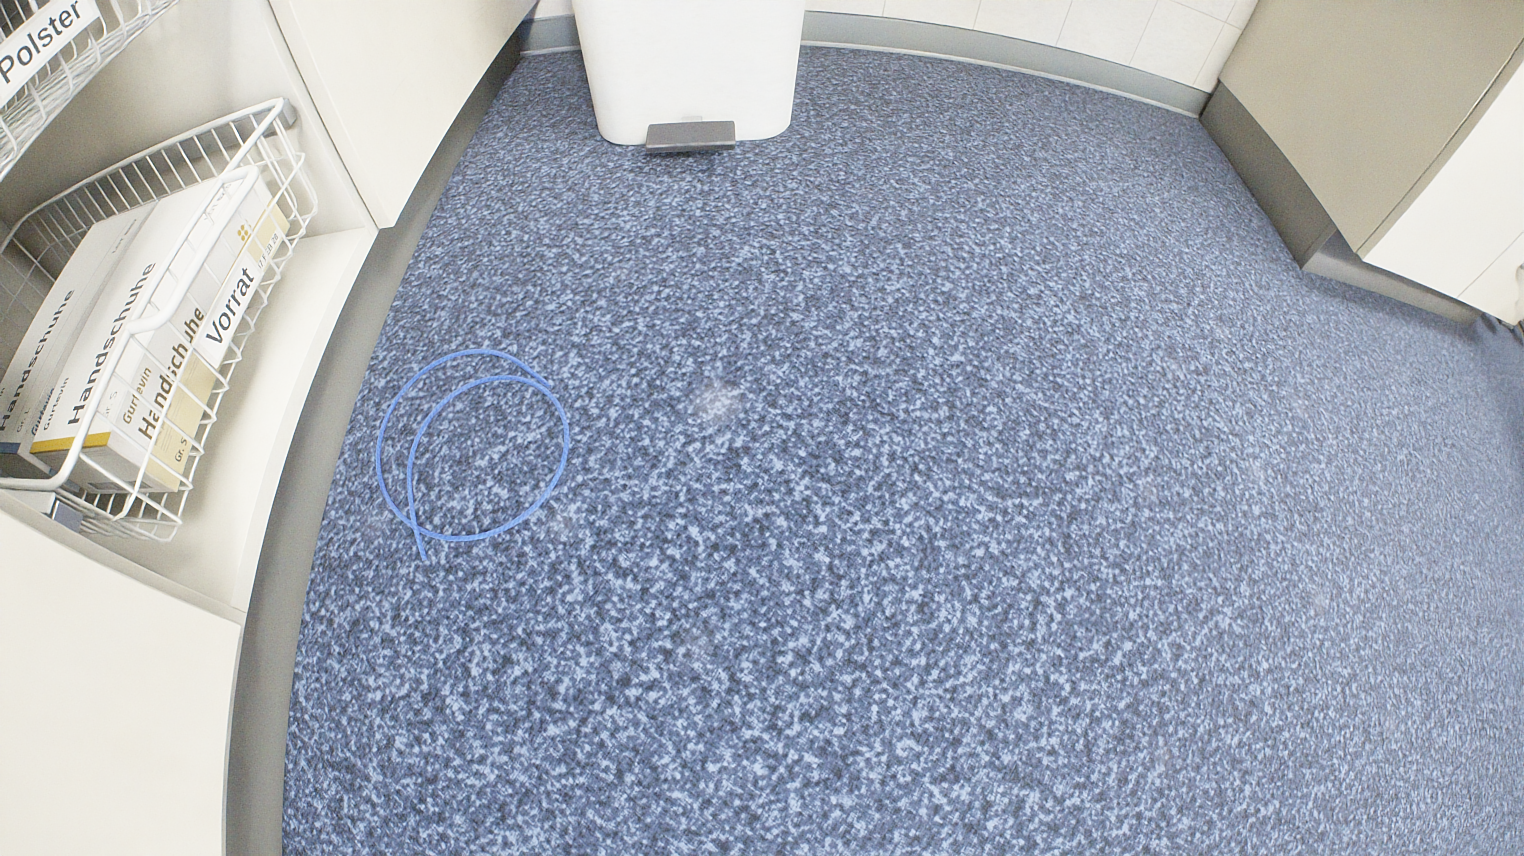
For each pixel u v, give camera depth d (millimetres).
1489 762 360
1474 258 506
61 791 112
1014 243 627
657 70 569
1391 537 494
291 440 390
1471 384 654
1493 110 297
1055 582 454
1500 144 329
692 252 584
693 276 570
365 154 385
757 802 371
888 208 635
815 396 516
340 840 320
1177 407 544
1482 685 407
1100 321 585
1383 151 485
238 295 279
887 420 510
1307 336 624
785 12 524
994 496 485
